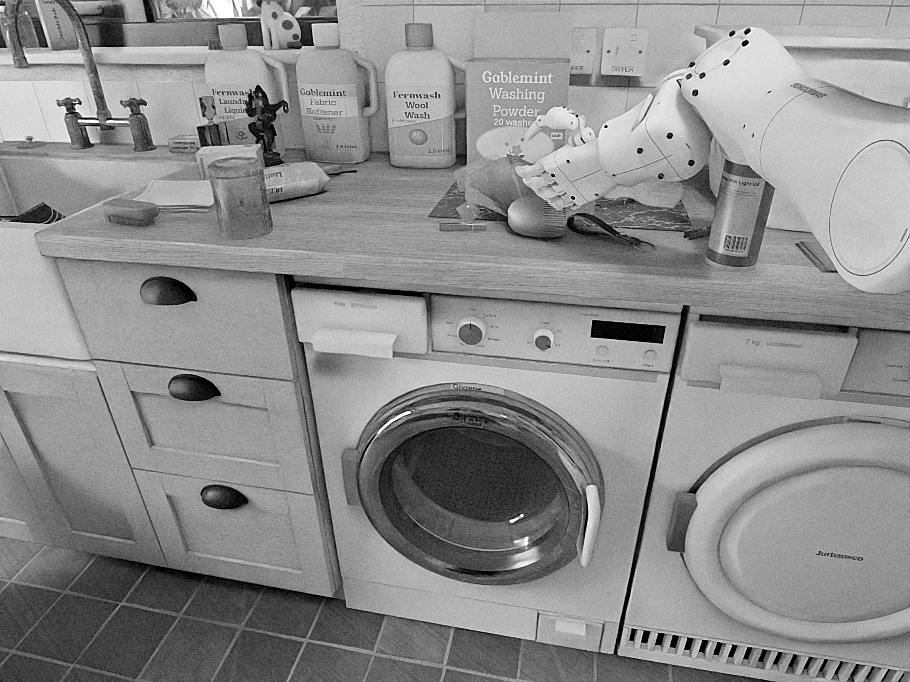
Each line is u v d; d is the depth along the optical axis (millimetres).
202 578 1459
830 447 866
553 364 940
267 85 1263
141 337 1031
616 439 986
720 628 1157
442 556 1160
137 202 953
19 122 1545
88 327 1044
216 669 1258
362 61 1217
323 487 1180
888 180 301
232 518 1237
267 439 1103
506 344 934
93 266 976
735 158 554
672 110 583
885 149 304
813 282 750
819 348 819
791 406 894
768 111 447
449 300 916
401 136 1231
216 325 986
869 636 1027
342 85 1219
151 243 901
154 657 1280
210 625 1347
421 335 935
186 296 955
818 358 826
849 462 870
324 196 1088
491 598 1246
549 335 895
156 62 1367
